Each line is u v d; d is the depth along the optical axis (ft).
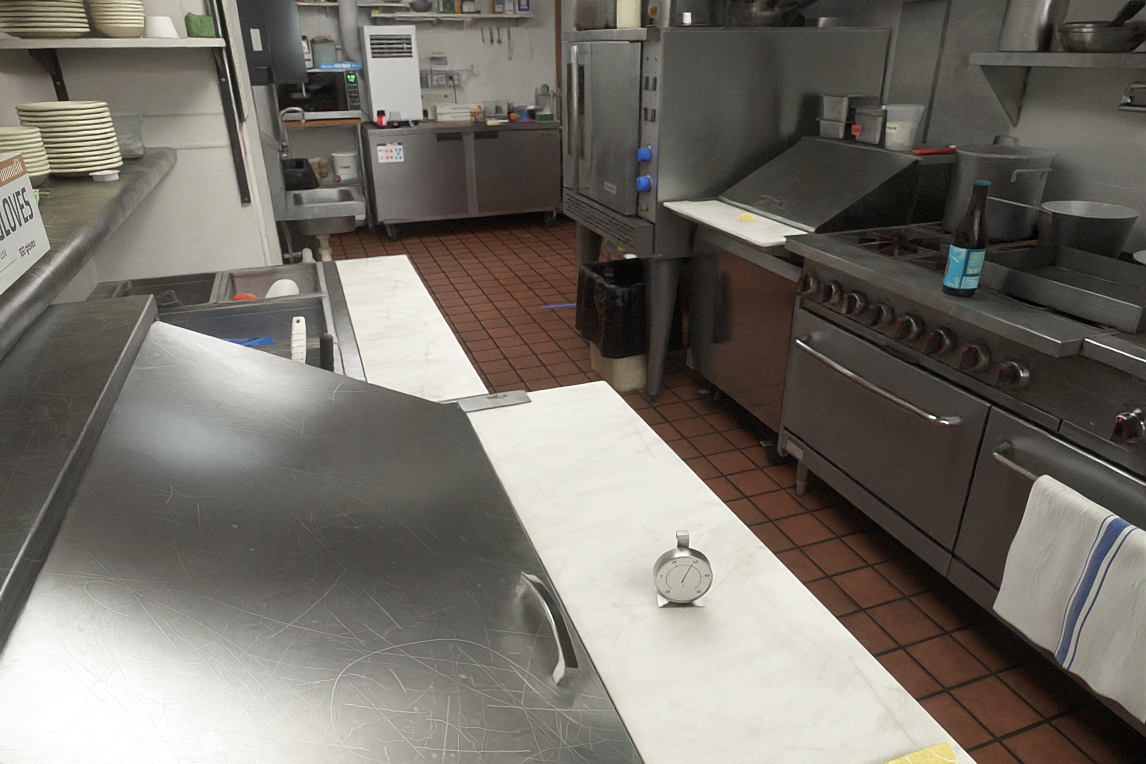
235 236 7.154
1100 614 4.717
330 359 4.494
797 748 2.022
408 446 3.079
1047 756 5.438
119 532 1.851
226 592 1.823
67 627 1.526
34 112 4.836
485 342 13.057
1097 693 4.795
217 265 7.201
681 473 3.315
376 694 1.732
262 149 9.928
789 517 8.190
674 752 2.014
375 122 19.620
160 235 6.932
